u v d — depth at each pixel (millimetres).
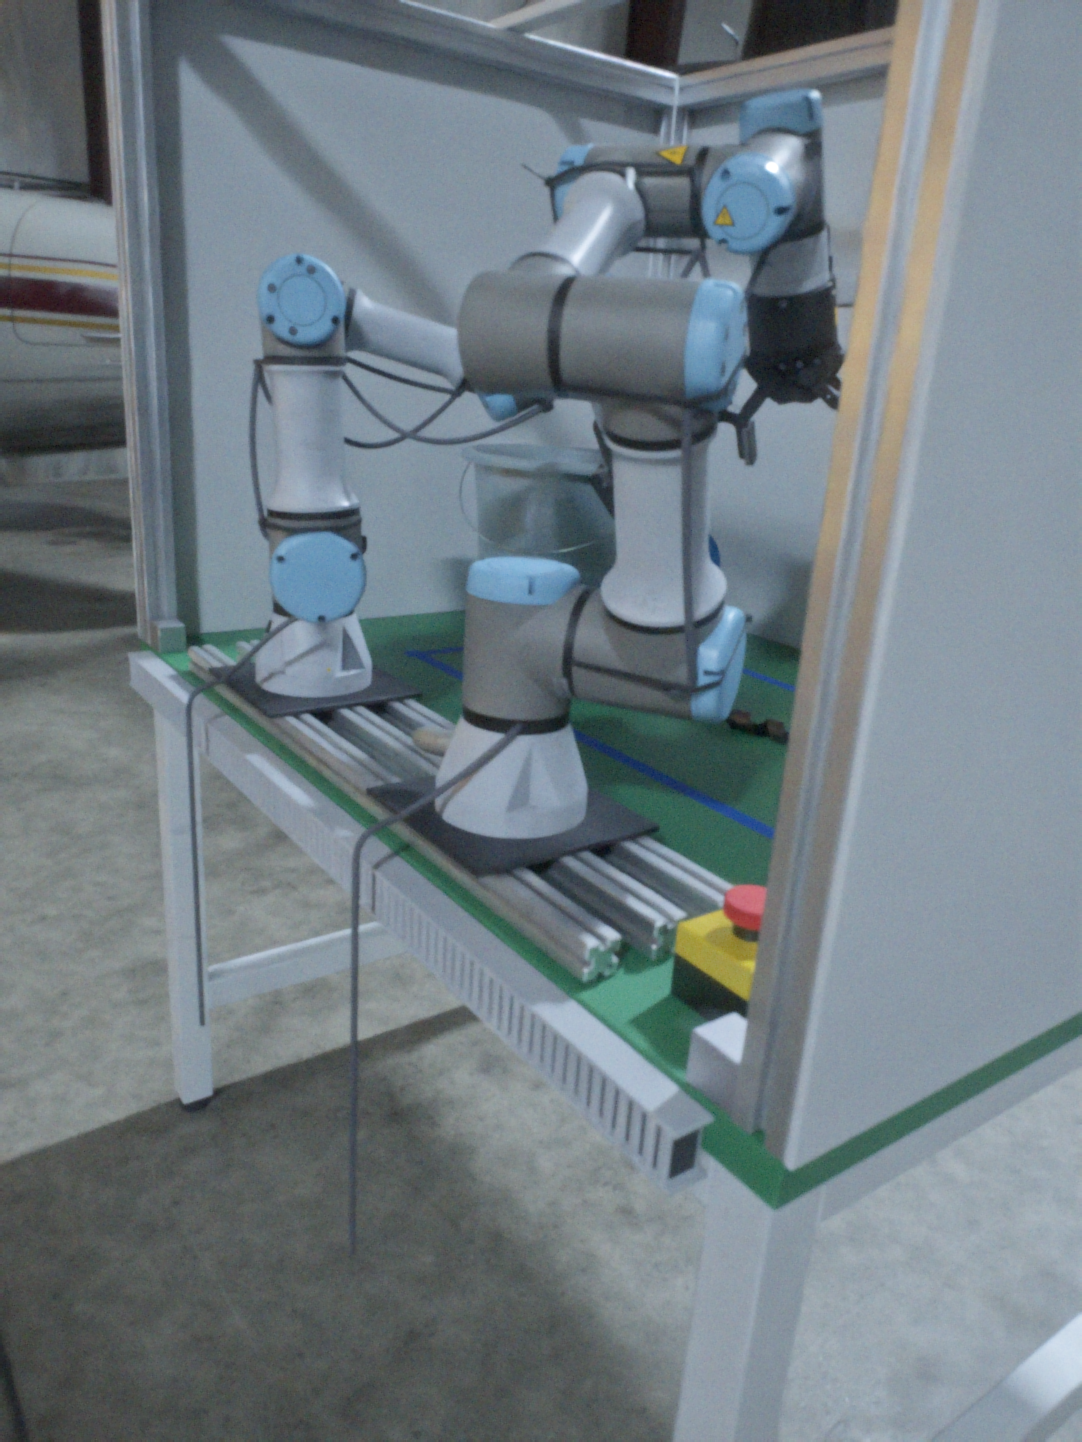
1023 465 492
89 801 2739
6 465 4353
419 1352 1297
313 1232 1461
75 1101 1677
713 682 760
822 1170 597
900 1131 639
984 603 508
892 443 454
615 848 873
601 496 1178
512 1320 1349
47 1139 1595
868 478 476
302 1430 1195
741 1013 662
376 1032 1896
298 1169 1570
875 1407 1268
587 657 794
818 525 1583
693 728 1251
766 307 878
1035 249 449
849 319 1490
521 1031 719
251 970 1657
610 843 862
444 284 1556
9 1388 1218
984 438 468
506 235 1590
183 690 1269
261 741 1126
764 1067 576
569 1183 1580
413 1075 1791
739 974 658
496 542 1493
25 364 3876
